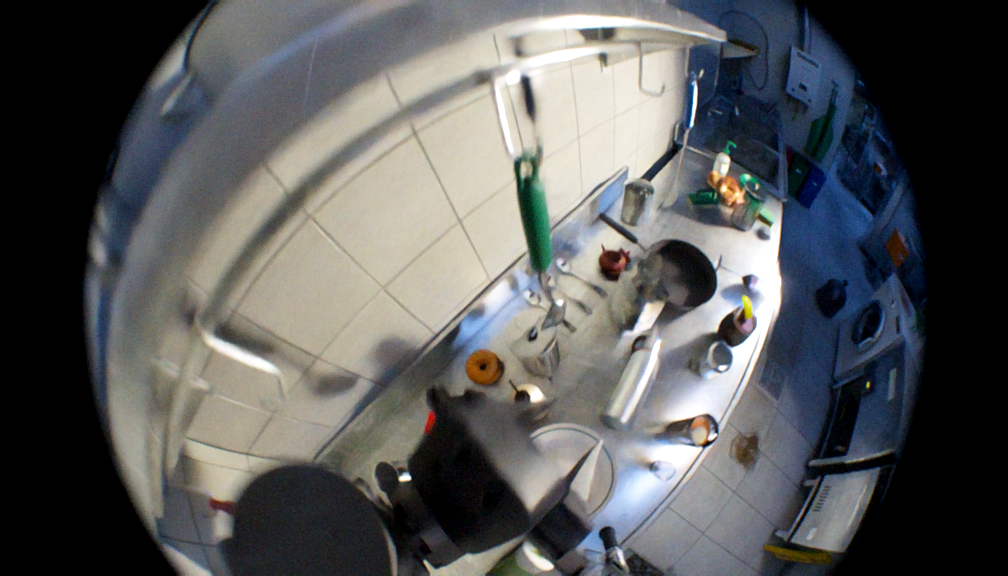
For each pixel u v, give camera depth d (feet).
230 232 0.638
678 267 2.164
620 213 2.677
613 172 2.573
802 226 4.513
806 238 4.299
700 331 1.840
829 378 2.548
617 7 0.240
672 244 2.217
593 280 2.348
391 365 1.916
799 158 4.138
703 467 3.155
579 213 2.406
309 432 1.578
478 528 0.201
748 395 3.443
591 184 2.405
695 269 2.103
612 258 2.392
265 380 1.095
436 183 1.312
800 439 2.406
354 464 1.963
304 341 1.222
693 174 2.849
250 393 1.027
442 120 1.085
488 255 1.992
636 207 2.325
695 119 3.424
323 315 1.248
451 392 2.146
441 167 1.268
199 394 0.646
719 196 2.553
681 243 2.166
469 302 2.173
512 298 2.636
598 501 1.283
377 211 1.168
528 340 1.594
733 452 3.052
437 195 1.366
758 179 2.461
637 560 2.318
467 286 2.034
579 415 1.811
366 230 1.184
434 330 2.057
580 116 1.692
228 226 0.618
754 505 2.263
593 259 2.461
